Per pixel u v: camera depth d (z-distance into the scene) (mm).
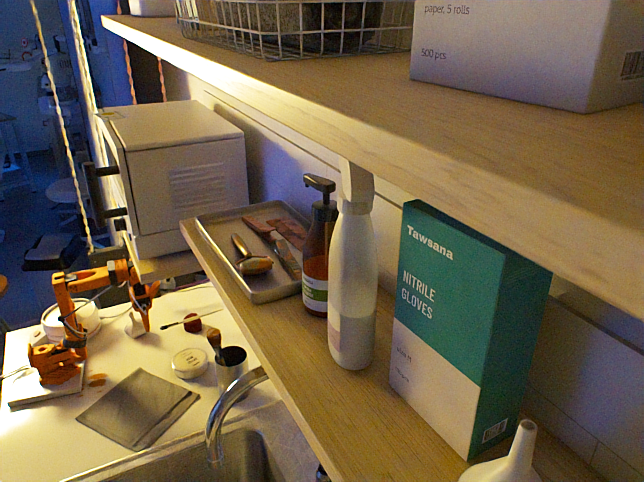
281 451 1015
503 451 453
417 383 480
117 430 1060
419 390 480
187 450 1022
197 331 1367
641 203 147
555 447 457
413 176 211
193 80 1440
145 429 1063
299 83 331
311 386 527
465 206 186
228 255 776
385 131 223
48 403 1135
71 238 2936
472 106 267
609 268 139
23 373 1199
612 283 139
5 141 4696
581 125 230
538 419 484
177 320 1419
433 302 429
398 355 498
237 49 471
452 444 454
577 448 449
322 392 519
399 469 436
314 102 280
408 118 242
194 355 1239
